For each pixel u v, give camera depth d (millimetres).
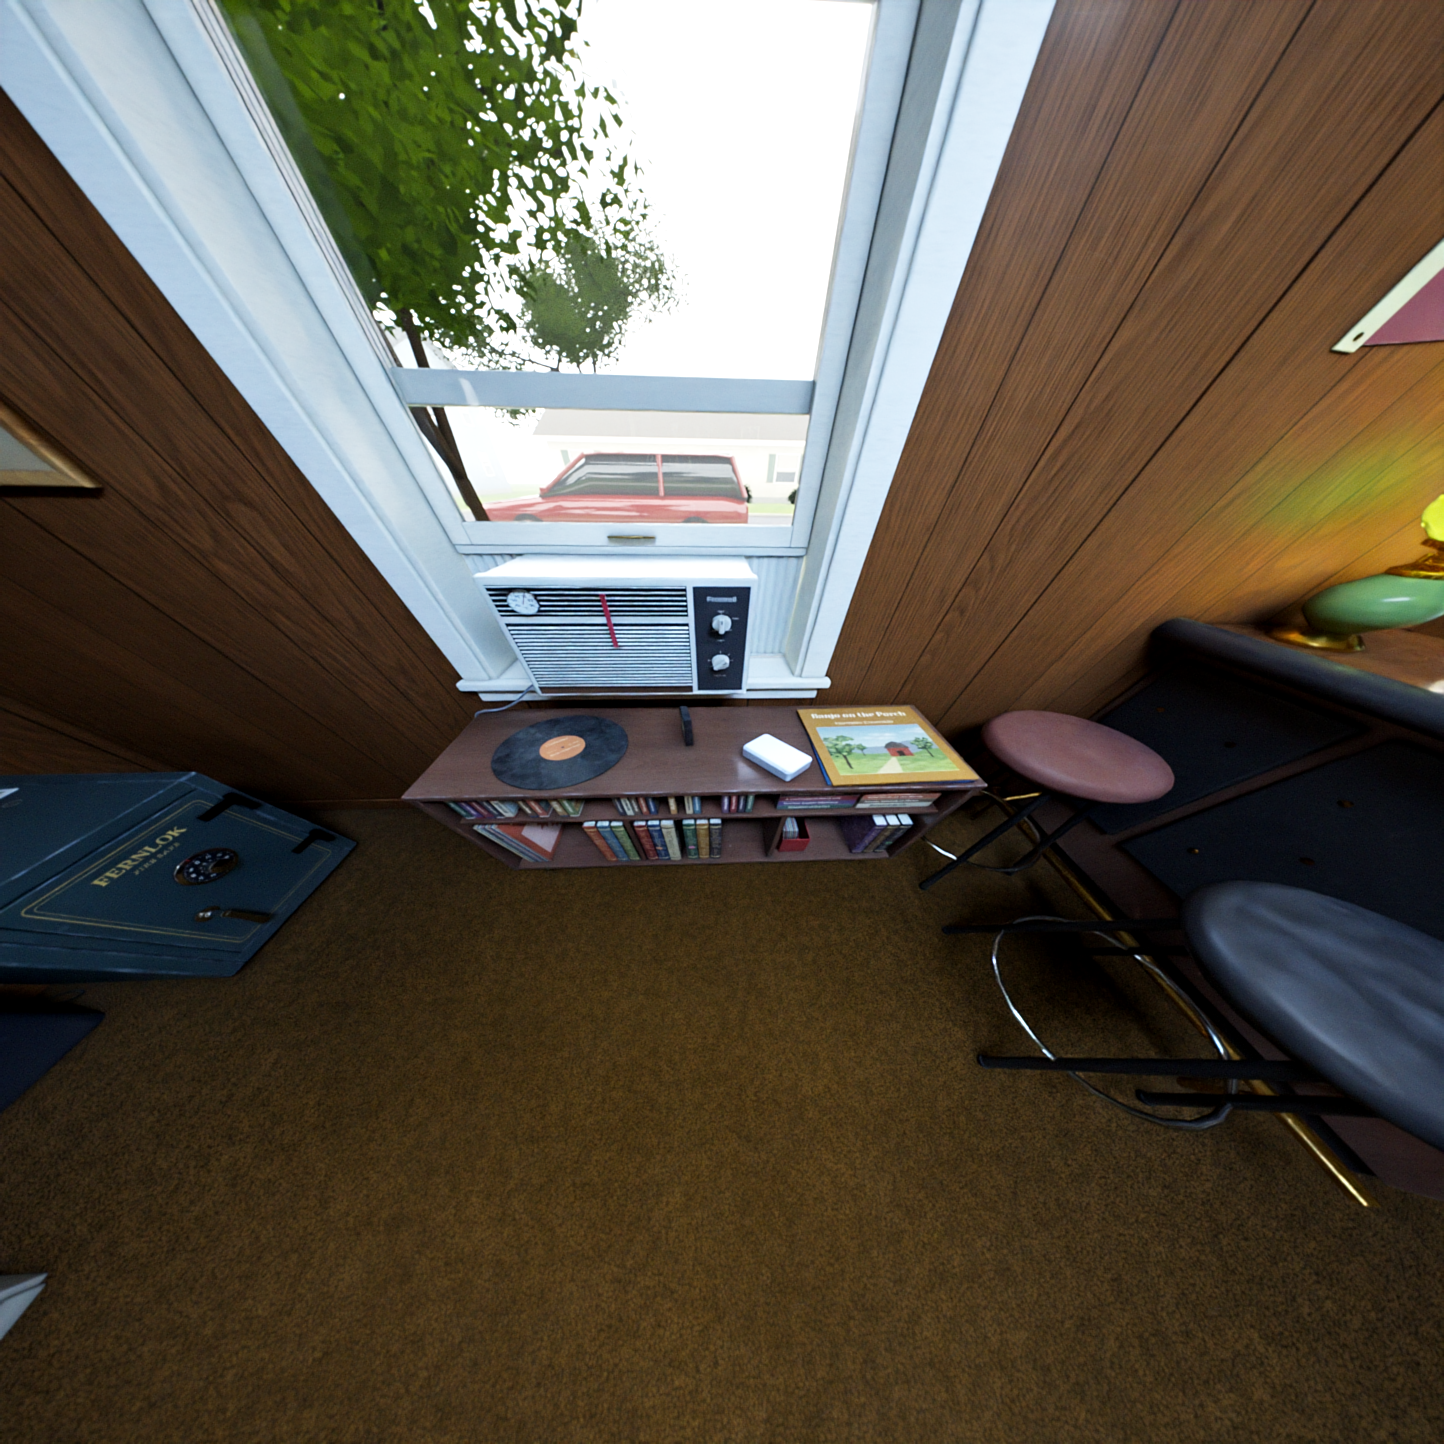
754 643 972
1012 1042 847
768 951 1001
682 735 860
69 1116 729
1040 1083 790
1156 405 509
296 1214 637
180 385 458
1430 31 312
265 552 625
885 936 1039
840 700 996
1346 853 649
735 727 890
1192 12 303
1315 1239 631
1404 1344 555
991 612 780
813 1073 798
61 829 712
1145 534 656
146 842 775
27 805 761
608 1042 836
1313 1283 596
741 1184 671
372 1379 523
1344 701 590
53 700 887
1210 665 834
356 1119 732
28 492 543
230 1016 866
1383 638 767
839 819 1211
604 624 663
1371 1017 389
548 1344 545
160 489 546
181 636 754
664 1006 894
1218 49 315
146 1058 802
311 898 1107
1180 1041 852
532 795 695
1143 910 974
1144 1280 596
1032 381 484
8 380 449
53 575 643
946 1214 647
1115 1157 705
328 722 991
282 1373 525
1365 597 642
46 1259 598
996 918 1086
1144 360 472
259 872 967
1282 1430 503
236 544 613
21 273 386
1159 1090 783
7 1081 736
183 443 503
